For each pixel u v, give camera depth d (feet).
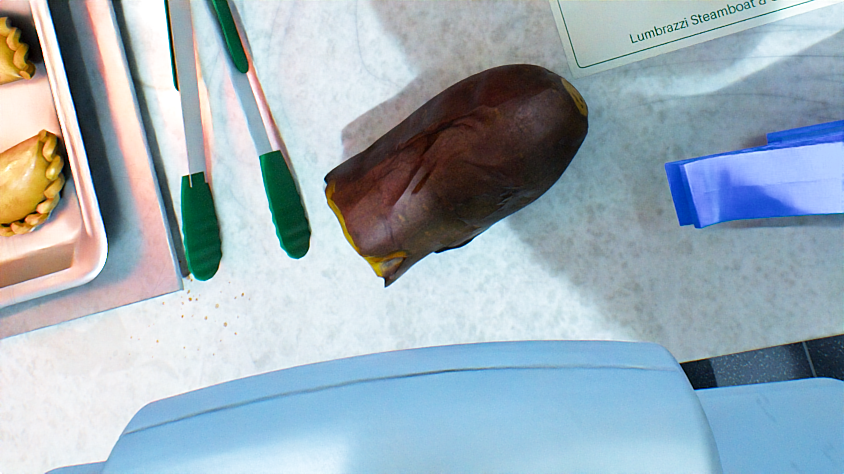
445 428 0.301
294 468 0.296
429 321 1.607
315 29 1.680
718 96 1.456
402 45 1.626
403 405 0.308
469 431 0.300
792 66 1.422
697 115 1.466
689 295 1.469
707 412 0.683
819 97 1.410
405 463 0.296
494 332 1.570
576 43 1.524
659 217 1.484
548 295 1.541
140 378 1.791
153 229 1.739
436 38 1.606
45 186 1.750
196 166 1.708
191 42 1.742
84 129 1.789
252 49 1.720
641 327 1.493
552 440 0.299
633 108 1.498
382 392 0.314
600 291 1.514
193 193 1.680
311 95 1.681
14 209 1.754
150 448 0.308
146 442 0.311
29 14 1.814
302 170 1.686
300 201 1.683
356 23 1.654
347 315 1.656
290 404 0.314
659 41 1.482
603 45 1.510
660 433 0.302
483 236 1.577
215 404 0.324
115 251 1.765
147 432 0.316
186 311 1.761
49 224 1.795
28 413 1.872
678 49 1.476
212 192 1.745
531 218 1.550
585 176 1.522
